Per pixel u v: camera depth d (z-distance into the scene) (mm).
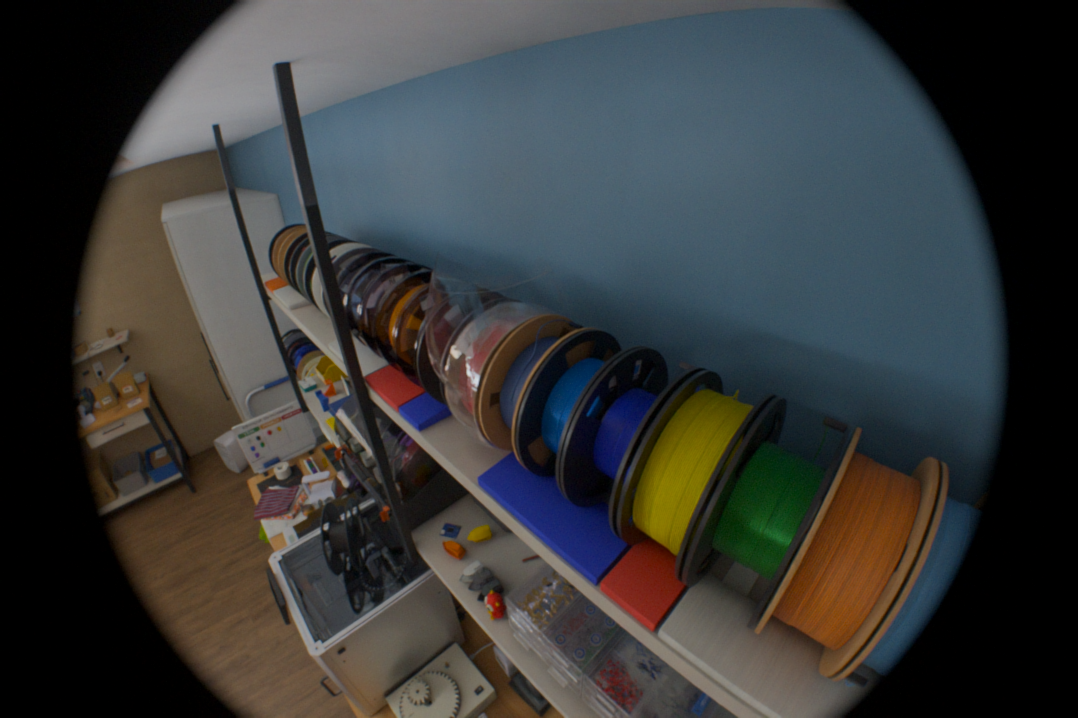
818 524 257
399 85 825
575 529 454
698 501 307
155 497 2831
